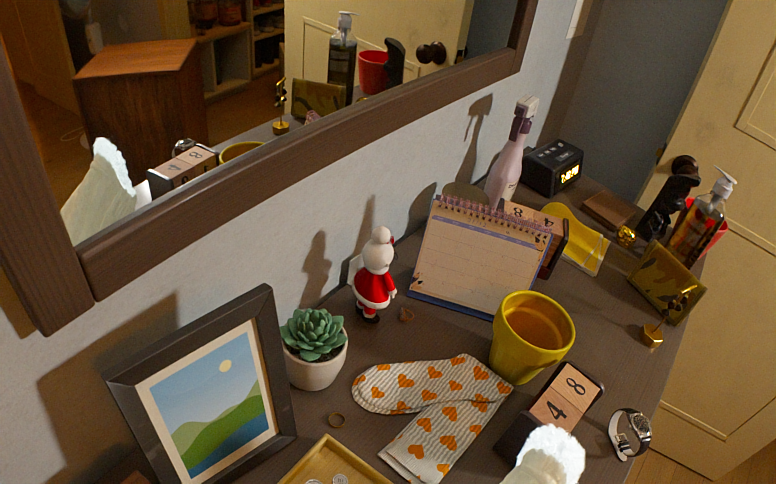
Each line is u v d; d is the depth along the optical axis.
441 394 0.581
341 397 0.602
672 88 0.839
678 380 1.153
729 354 0.989
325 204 0.563
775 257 0.752
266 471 0.550
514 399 0.590
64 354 0.413
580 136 1.121
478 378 0.591
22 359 0.380
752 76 0.557
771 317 0.843
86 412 0.483
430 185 0.744
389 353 0.638
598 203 0.817
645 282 0.679
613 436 0.547
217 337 0.416
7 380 0.381
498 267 0.603
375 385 0.601
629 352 0.626
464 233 0.593
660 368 0.608
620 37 0.860
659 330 0.628
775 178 0.650
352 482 0.534
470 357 0.606
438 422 0.567
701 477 1.316
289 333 0.571
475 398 0.573
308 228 0.570
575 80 1.004
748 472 1.302
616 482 0.514
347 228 0.637
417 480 0.531
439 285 0.658
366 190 0.610
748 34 0.510
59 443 0.479
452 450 0.545
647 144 0.982
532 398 0.589
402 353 0.637
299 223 0.550
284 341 0.555
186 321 0.513
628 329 0.652
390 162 0.609
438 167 0.725
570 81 0.977
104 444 0.539
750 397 1.016
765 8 0.455
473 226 0.581
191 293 0.490
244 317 0.421
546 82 0.856
